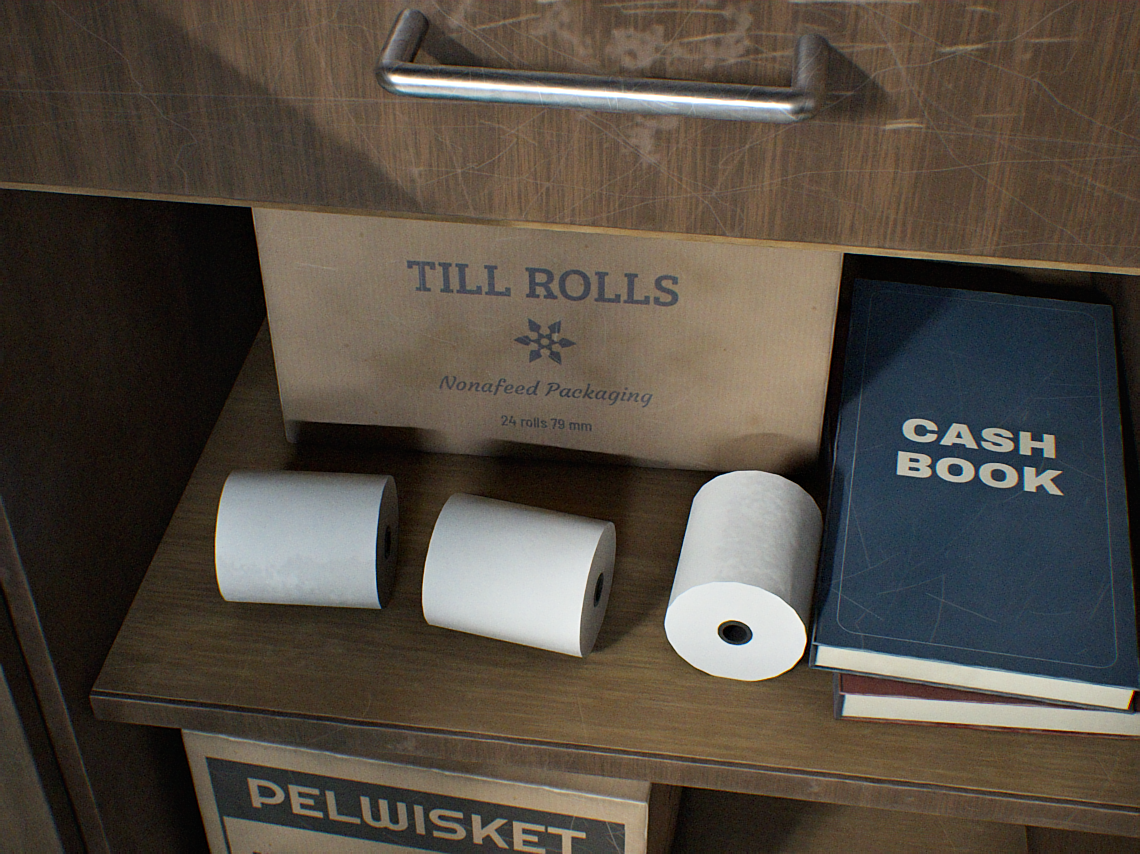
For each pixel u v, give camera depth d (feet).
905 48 1.611
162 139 1.804
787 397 2.934
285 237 2.830
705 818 3.733
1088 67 1.596
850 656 2.600
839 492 2.846
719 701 2.663
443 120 1.738
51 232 2.391
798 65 1.577
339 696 2.677
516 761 2.631
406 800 3.013
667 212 1.771
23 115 1.810
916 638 2.594
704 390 2.945
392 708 2.658
